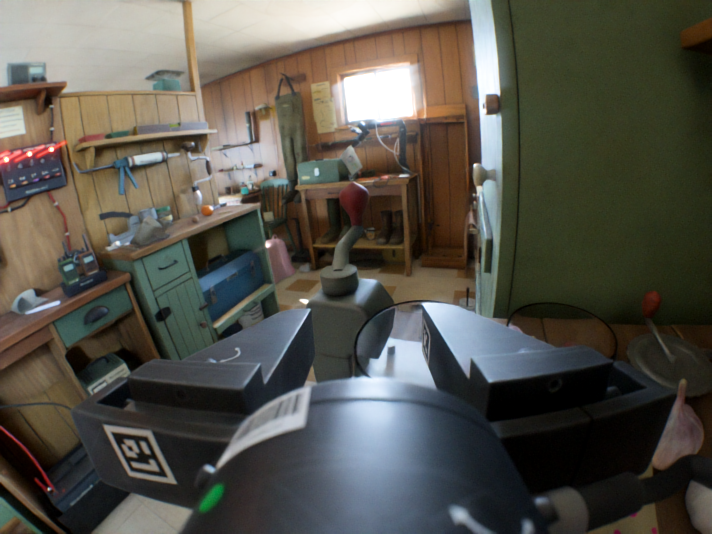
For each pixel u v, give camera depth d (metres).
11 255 0.715
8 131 0.646
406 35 2.202
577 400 0.057
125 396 0.071
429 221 2.585
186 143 1.385
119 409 0.058
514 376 0.058
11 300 0.715
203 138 1.512
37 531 0.476
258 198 3.325
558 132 0.267
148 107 1.209
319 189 2.545
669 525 0.089
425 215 2.697
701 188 0.210
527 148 0.287
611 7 0.188
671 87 0.191
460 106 2.267
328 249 3.318
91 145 0.913
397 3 1.706
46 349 0.831
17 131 0.678
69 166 0.897
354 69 2.471
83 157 0.960
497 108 0.281
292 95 2.587
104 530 0.682
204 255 1.631
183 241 1.174
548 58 0.241
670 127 0.208
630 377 0.056
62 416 0.867
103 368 0.923
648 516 0.100
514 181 0.306
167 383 0.063
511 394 0.058
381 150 2.700
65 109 0.846
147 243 1.048
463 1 1.641
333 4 1.668
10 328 0.590
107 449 0.056
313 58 2.570
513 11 0.234
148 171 1.267
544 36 0.233
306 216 2.695
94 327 0.831
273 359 0.091
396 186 2.290
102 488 0.753
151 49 1.758
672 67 0.182
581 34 0.215
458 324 0.111
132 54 1.727
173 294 1.135
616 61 0.210
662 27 0.169
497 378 0.059
